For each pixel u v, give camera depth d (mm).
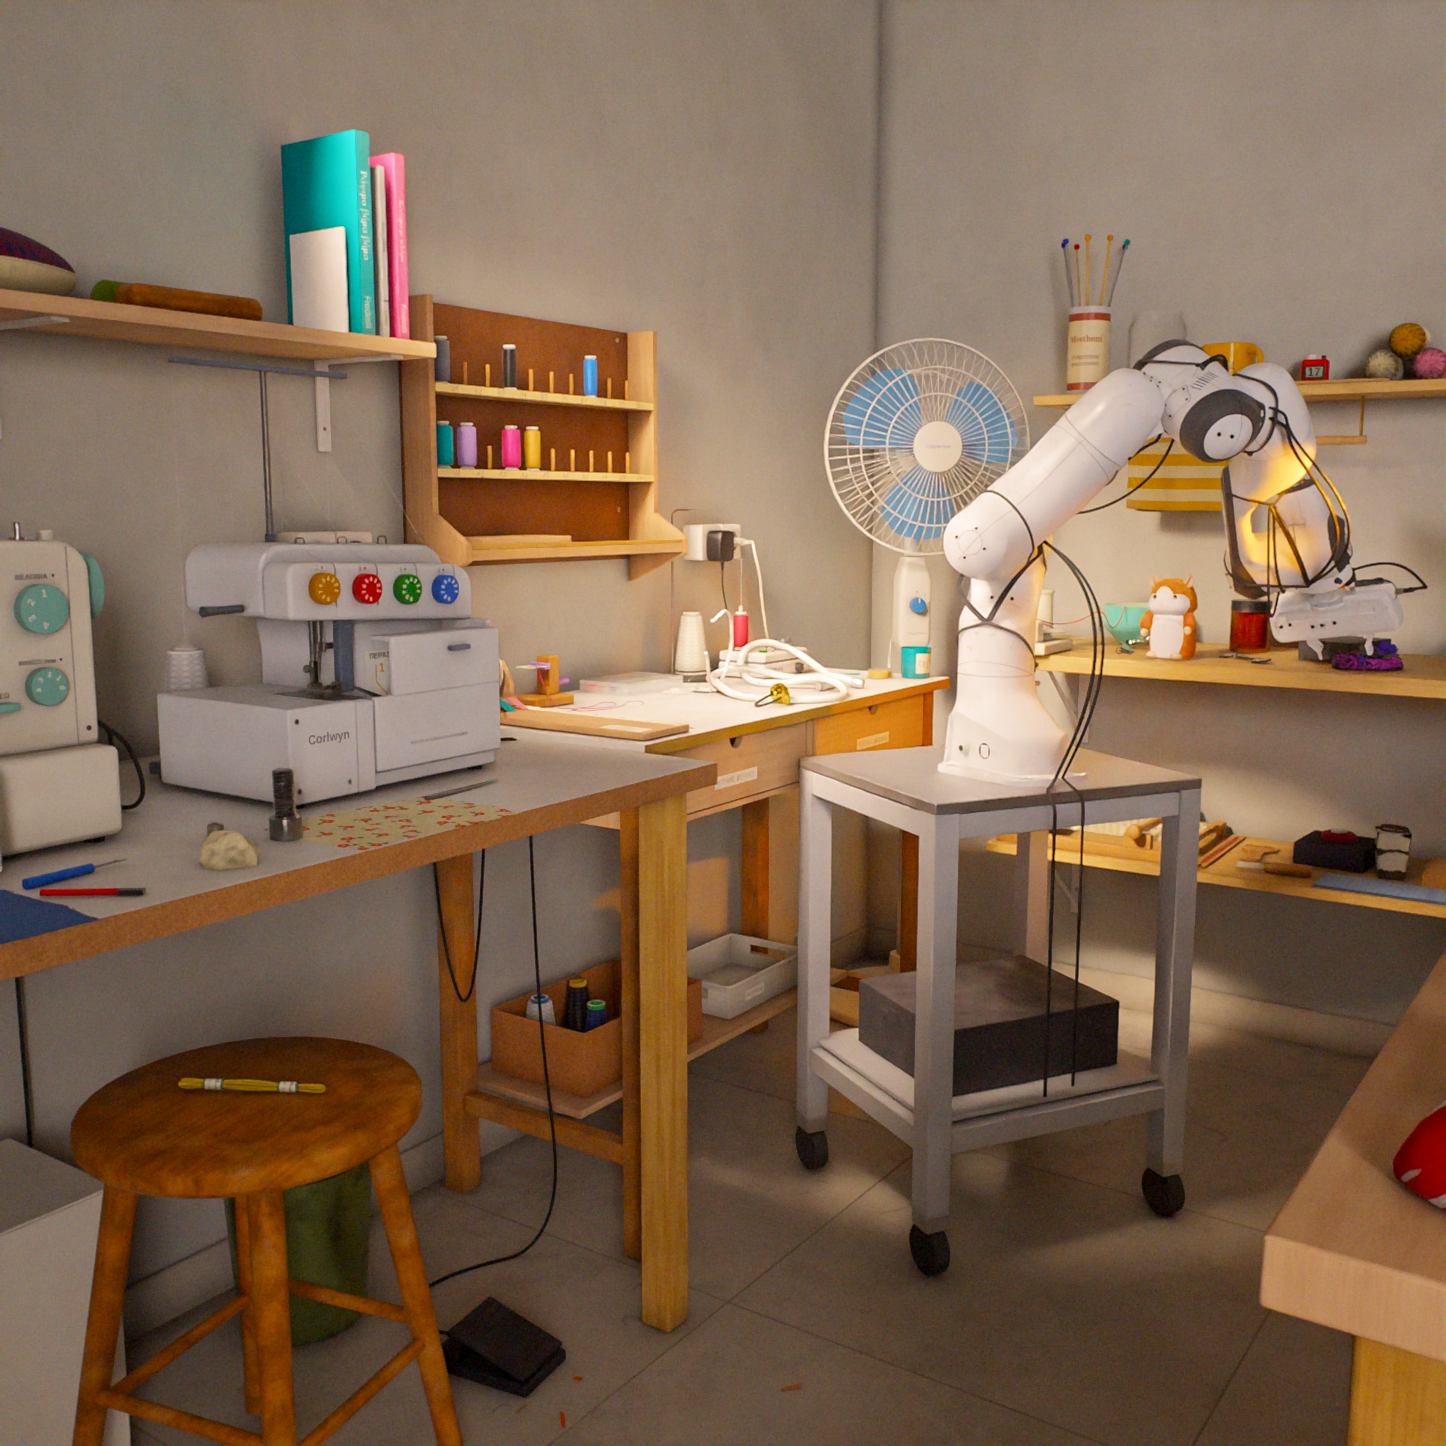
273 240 1872
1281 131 2671
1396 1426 417
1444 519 2596
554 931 2454
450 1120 2207
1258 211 2710
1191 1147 2383
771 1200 2197
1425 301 2571
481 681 1667
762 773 2160
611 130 2401
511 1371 1715
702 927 2822
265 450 1663
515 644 2314
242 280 1838
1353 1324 390
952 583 3157
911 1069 2108
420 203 2072
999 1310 1900
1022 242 2975
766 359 2839
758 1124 2466
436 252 2105
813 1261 2021
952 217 3055
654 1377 1752
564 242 2329
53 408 1647
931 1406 1697
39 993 1693
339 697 1539
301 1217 1780
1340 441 2569
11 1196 1475
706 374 2679
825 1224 2126
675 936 1782
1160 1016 2115
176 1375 1755
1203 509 2703
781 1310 1898
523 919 2386
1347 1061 2753
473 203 2157
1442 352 2481
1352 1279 389
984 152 2998
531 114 2242
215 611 1493
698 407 2667
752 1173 2286
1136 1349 1813
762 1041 2846
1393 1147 456
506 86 2193
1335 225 2639
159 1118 1367
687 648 2538
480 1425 1660
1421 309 2576
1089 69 2856
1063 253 2930
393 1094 1423
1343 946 2783
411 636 1572
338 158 1789
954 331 3084
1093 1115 2062
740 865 2916
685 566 2675
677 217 2567
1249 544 2202
